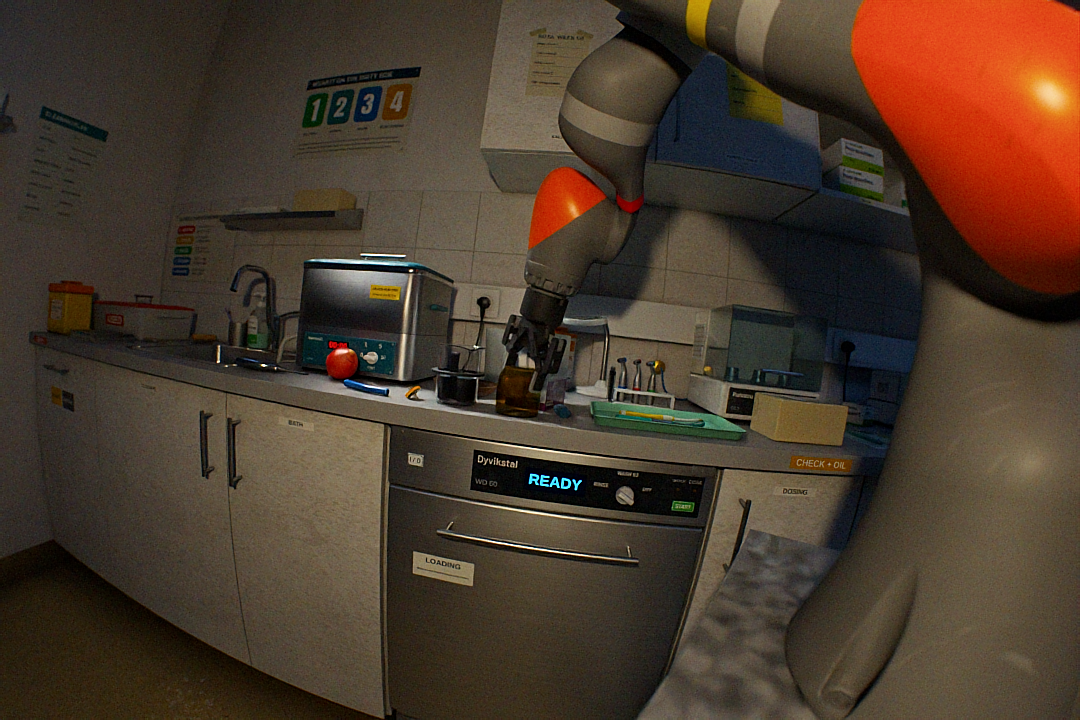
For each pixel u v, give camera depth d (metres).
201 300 1.474
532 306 0.676
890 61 0.153
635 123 0.462
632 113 0.451
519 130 0.943
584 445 0.665
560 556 0.650
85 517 0.924
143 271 1.406
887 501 0.202
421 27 1.299
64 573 0.955
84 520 0.927
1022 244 0.125
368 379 0.955
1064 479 0.102
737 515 0.651
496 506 0.709
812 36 0.206
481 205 1.289
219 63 1.446
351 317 0.923
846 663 0.178
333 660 0.787
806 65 0.224
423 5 1.294
